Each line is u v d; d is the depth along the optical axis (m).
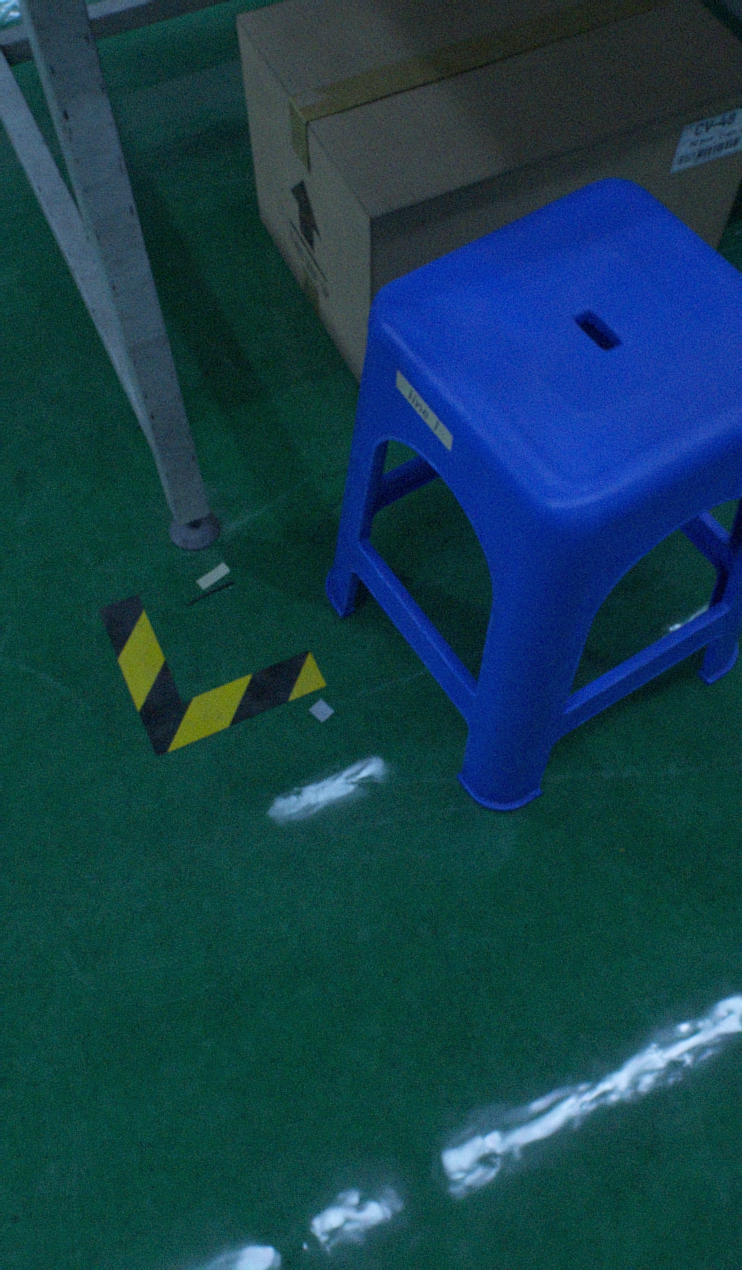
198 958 1.056
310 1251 0.935
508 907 1.070
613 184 0.890
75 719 1.180
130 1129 0.985
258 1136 0.979
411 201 1.119
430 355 0.810
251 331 1.441
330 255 1.285
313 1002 1.033
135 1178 0.966
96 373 1.414
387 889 1.082
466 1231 0.939
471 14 1.266
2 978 1.052
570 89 1.197
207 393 1.392
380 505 1.164
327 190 1.204
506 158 1.145
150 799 1.134
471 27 1.254
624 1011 1.020
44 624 1.238
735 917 1.059
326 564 1.265
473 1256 0.930
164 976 1.048
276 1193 0.957
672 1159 0.960
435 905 1.073
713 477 0.798
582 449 0.766
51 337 1.446
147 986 1.044
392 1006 1.029
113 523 1.301
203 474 1.332
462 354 0.811
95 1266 0.935
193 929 1.069
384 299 0.840
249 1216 0.949
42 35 0.724
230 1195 0.957
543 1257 0.928
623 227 0.869
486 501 0.812
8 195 1.581
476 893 1.077
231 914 1.075
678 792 1.120
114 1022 1.030
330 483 1.319
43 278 1.499
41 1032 1.027
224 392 1.392
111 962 1.056
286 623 1.229
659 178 1.246
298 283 1.479
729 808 1.111
